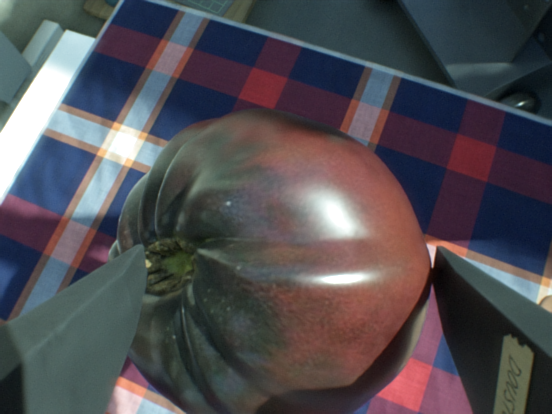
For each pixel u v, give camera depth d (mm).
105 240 323
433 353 289
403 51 1276
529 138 331
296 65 359
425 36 1140
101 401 104
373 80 352
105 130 350
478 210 316
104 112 355
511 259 305
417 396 282
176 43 372
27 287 316
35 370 80
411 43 1283
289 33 1313
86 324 96
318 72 356
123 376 294
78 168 342
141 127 349
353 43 1292
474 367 102
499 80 1091
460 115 339
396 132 337
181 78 361
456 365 111
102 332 102
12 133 357
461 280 106
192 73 362
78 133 351
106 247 322
